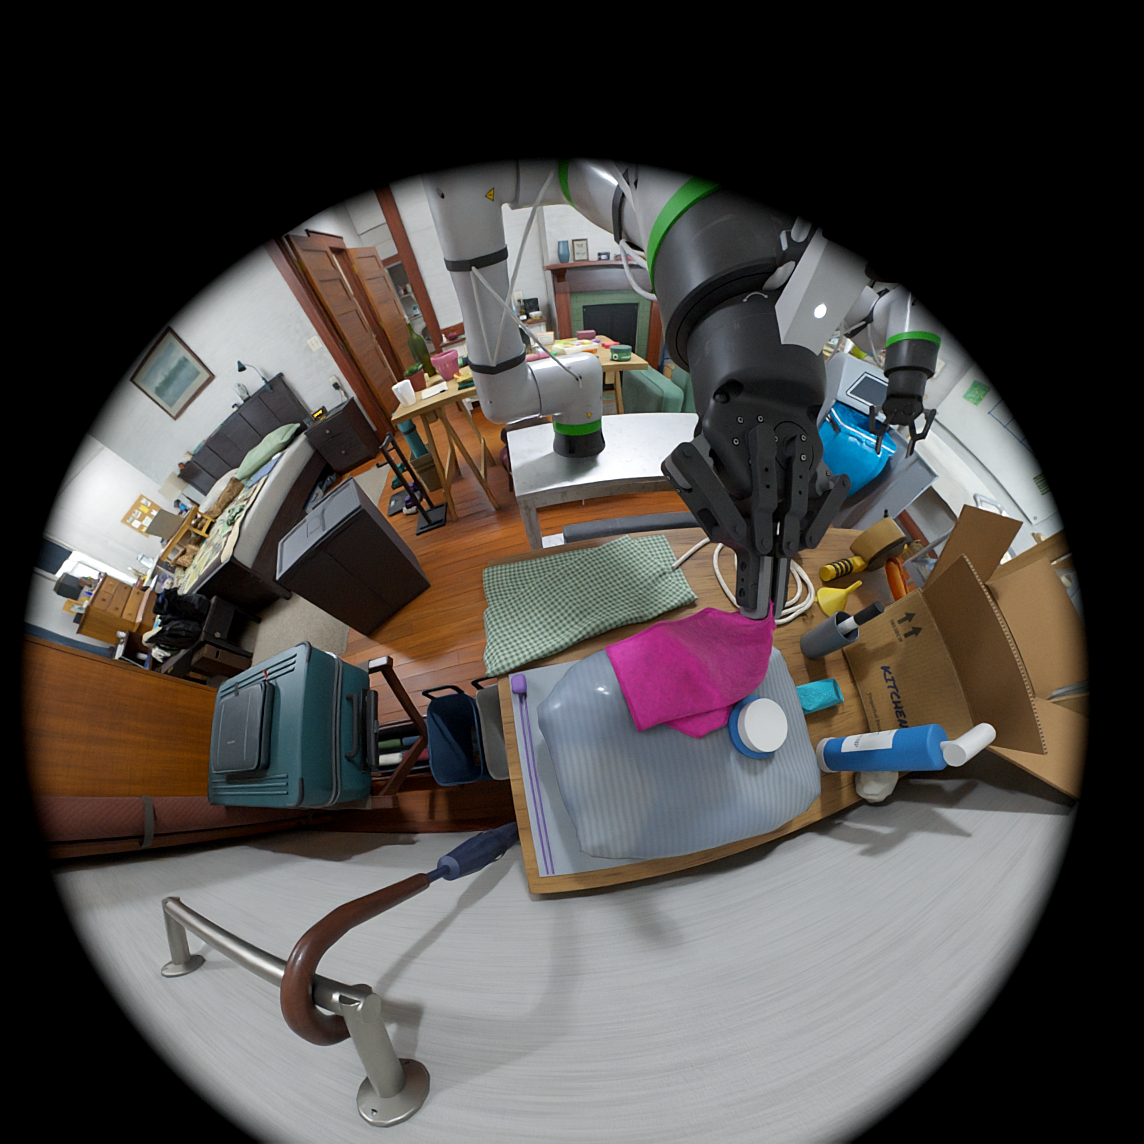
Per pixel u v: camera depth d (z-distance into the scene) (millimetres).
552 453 610
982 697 116
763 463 89
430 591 1373
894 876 134
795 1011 80
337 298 804
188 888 229
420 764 1139
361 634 1376
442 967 194
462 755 1034
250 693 430
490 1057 96
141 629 1246
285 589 1588
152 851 333
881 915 108
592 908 296
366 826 977
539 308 1184
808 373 52
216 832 476
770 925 167
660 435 596
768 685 256
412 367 731
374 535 931
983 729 97
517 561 446
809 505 107
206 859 388
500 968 194
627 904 288
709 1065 70
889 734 192
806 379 55
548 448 620
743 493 109
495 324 245
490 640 411
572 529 1052
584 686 284
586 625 383
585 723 275
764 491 96
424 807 1094
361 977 162
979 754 197
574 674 299
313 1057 69
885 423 214
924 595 175
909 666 217
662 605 383
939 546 839
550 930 258
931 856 122
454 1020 127
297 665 467
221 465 1389
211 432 1085
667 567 409
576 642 384
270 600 1619
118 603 1003
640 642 293
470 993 159
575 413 473
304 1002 69
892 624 233
